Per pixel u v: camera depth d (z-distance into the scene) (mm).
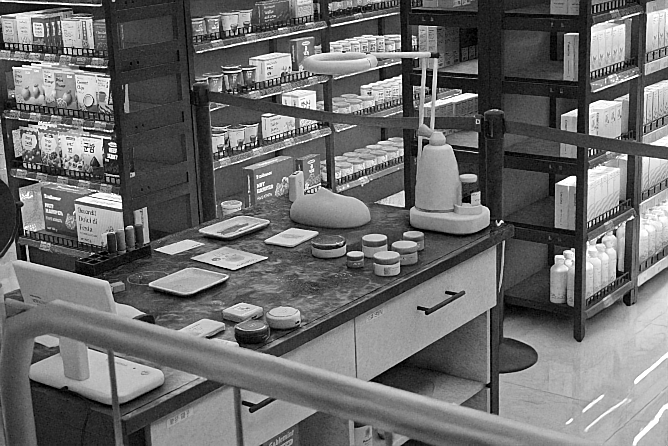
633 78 4674
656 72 5802
